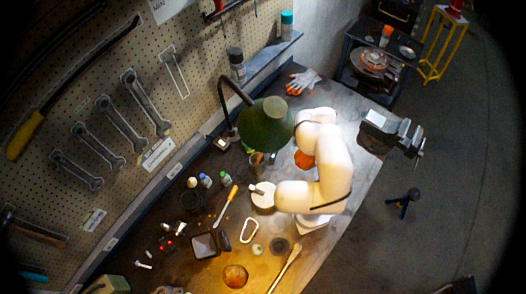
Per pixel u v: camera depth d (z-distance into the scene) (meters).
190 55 0.762
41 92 0.394
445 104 2.261
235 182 1.065
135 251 0.936
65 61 0.414
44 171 0.492
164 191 1.063
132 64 0.595
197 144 1.047
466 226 1.598
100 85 0.542
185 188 1.068
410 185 1.870
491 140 1.973
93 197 0.709
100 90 0.550
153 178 0.964
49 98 0.423
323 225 0.938
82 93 0.505
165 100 0.788
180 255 0.924
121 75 0.584
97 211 0.753
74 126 0.530
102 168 0.693
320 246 0.903
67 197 0.604
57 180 0.546
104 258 0.895
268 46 1.095
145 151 0.836
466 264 1.430
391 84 1.360
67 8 0.340
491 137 1.992
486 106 2.213
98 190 0.702
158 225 0.991
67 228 0.646
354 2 1.774
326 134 0.563
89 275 0.808
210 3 0.684
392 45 1.606
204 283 0.864
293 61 1.405
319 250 0.896
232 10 0.783
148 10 0.529
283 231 0.947
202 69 0.852
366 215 1.797
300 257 0.890
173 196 1.053
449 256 1.508
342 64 1.950
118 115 0.650
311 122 0.662
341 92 1.264
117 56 0.538
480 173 1.813
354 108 1.207
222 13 0.696
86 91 0.513
